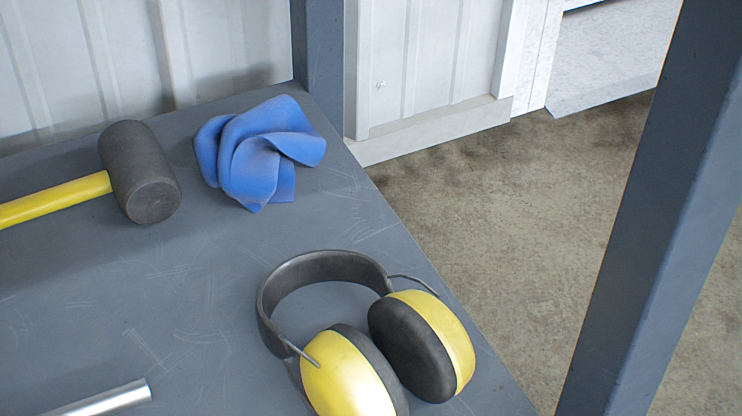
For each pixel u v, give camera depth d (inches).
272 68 41.72
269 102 35.54
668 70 17.51
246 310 30.09
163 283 30.83
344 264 30.28
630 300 21.09
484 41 46.93
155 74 39.00
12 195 33.70
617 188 47.33
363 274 30.13
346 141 46.43
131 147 32.41
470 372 26.29
